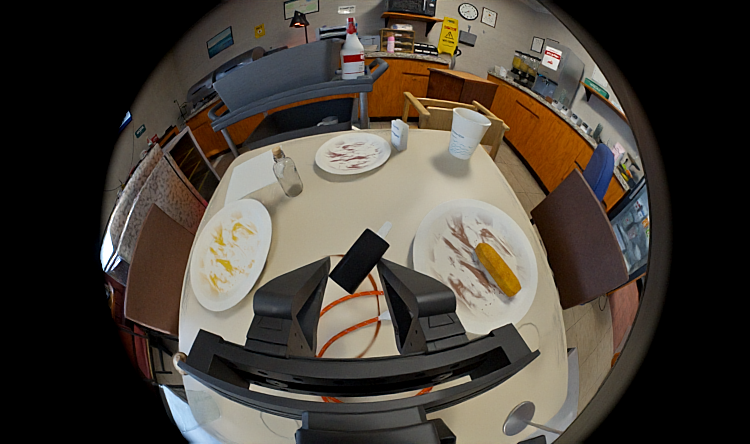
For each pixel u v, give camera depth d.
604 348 0.518
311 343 0.085
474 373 0.068
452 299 0.074
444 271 0.240
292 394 0.143
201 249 0.224
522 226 0.288
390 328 0.202
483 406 0.138
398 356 0.058
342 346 0.187
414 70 1.321
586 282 0.269
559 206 0.387
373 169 0.342
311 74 0.398
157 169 0.280
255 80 0.337
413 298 0.075
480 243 0.242
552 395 0.116
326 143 0.371
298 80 0.405
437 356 0.055
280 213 0.283
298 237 0.260
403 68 1.298
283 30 0.862
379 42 1.150
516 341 0.057
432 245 0.254
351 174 0.333
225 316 0.183
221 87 0.285
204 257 0.223
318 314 0.101
